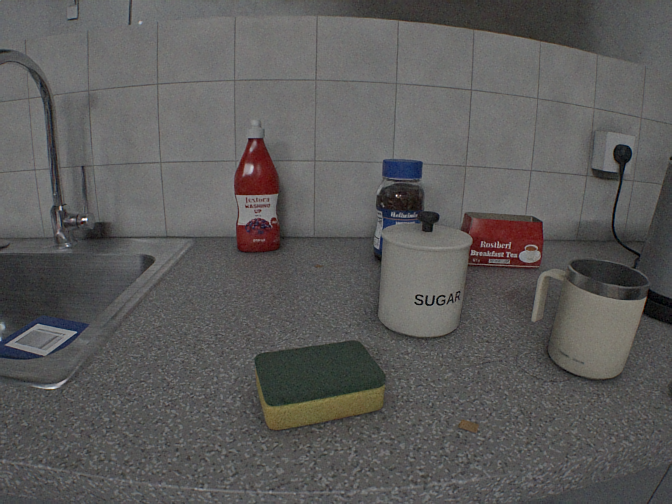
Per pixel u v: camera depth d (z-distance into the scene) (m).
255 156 0.643
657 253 0.456
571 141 0.763
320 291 0.537
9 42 0.617
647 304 0.459
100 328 0.405
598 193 0.804
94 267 0.659
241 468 0.243
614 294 0.305
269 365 0.310
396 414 0.303
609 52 0.713
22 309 0.668
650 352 0.371
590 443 0.254
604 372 0.326
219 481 0.231
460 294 0.419
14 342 0.443
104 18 0.635
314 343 0.407
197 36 0.657
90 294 0.671
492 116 0.739
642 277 0.332
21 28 0.620
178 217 0.763
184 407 0.299
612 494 0.328
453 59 0.700
